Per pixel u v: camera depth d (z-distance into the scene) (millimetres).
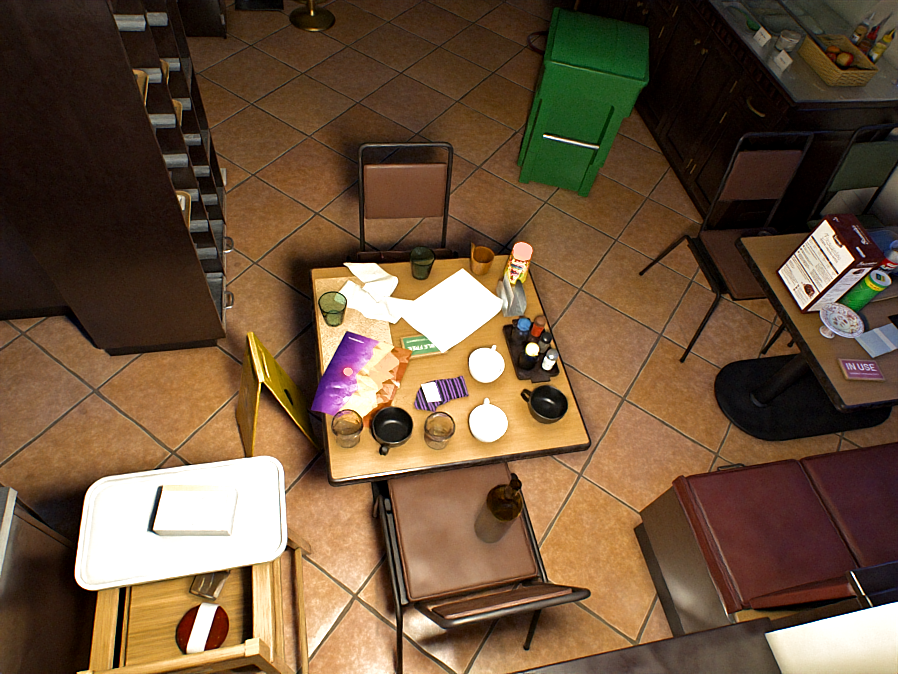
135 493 1431
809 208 3175
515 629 2016
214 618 1418
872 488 1970
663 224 3260
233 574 1514
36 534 1296
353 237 2949
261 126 3349
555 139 2994
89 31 1366
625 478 2377
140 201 1794
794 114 2577
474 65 3942
